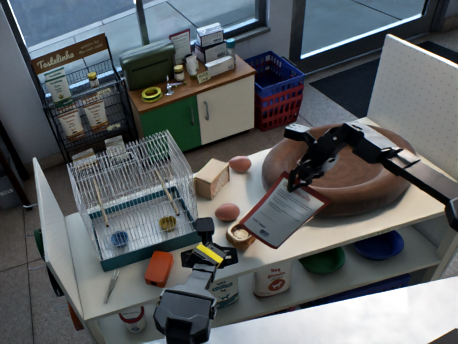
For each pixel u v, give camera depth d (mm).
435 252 1331
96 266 1358
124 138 3006
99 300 1260
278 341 1040
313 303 1531
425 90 1185
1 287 2378
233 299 1390
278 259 1174
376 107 1404
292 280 1411
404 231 1413
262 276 1311
